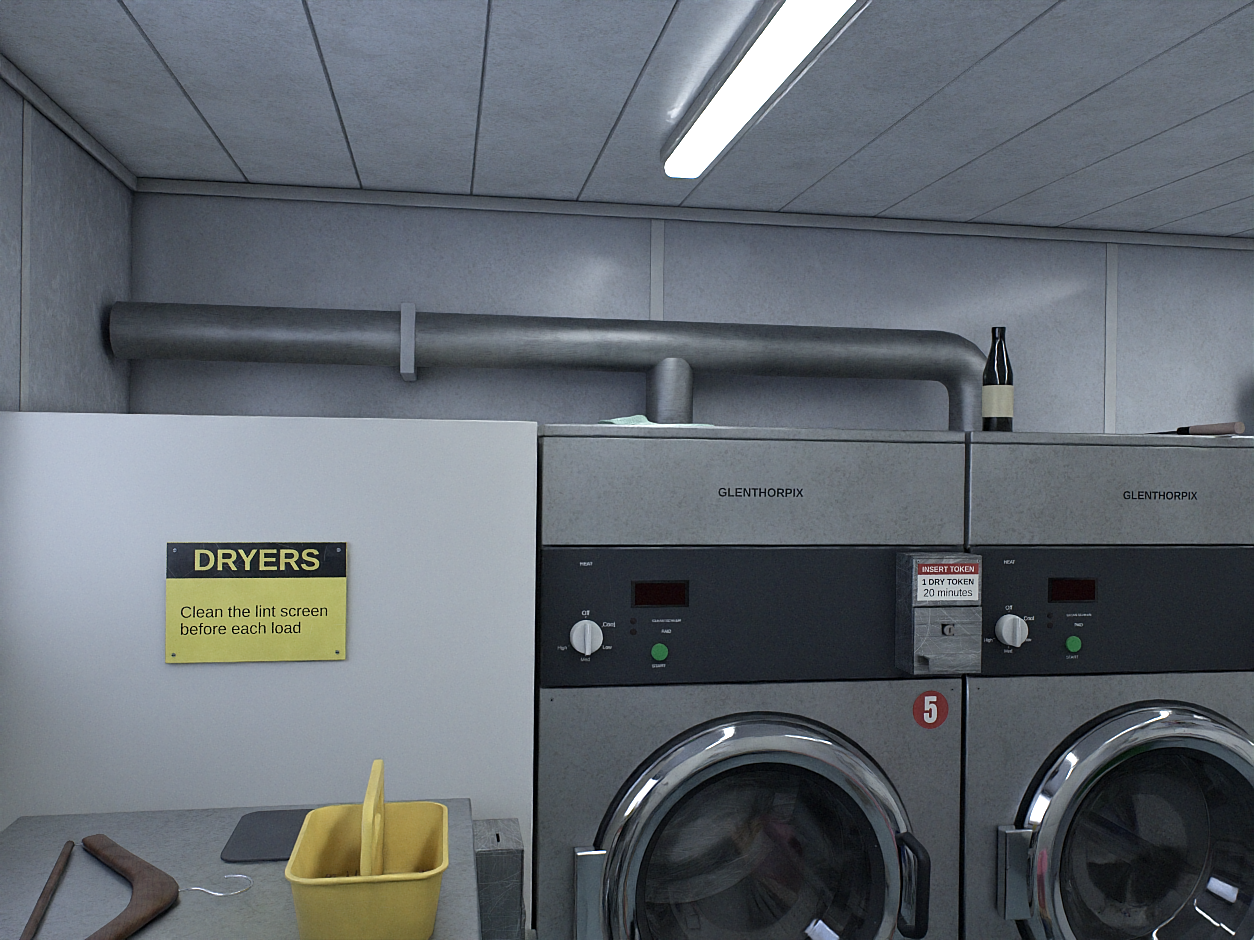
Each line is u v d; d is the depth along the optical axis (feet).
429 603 5.303
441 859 3.767
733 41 5.034
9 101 5.479
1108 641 6.186
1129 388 9.010
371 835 3.579
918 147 6.678
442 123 6.318
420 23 4.871
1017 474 6.096
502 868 4.849
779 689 5.858
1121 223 8.688
